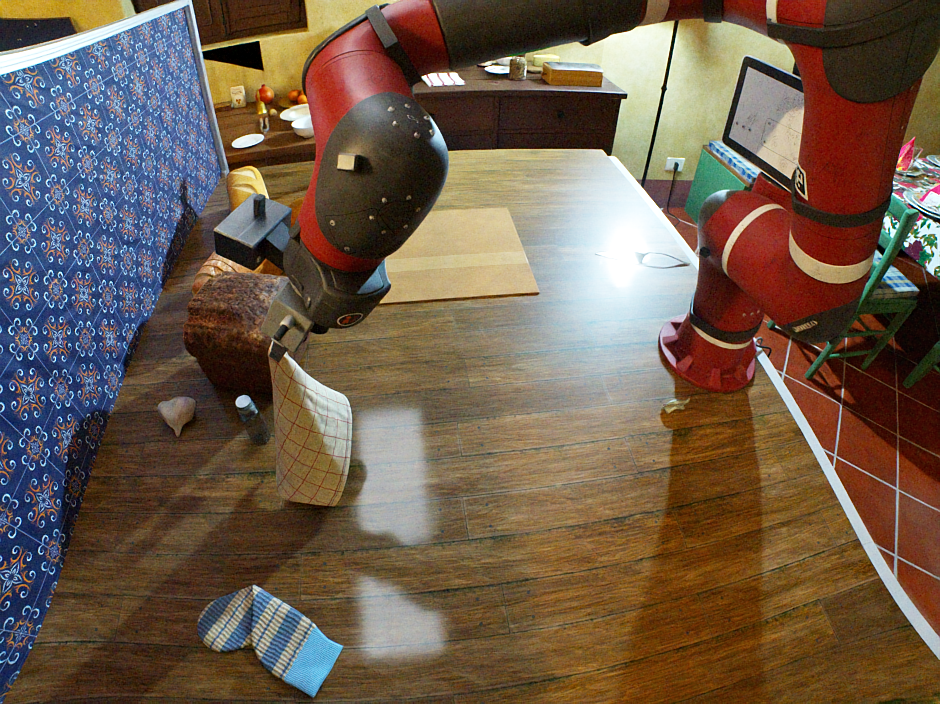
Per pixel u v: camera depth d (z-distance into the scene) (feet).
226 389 2.800
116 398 2.719
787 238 1.827
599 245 3.885
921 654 1.703
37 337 1.979
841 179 1.163
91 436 2.394
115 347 2.753
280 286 2.654
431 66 1.304
